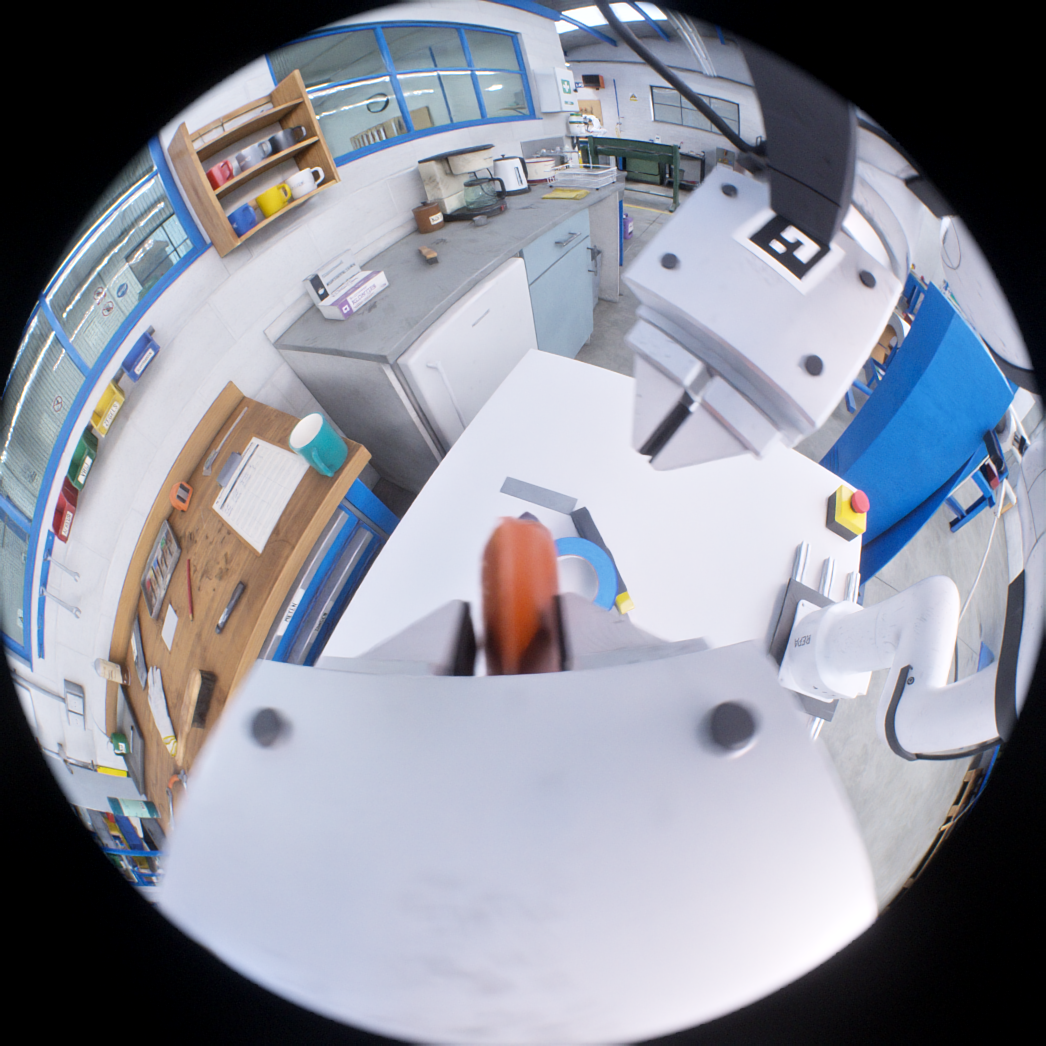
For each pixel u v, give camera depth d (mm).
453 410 946
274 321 776
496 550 84
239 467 661
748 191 54
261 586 521
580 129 1272
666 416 111
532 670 85
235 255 522
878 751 683
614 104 2438
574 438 589
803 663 325
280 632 562
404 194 891
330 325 763
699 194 65
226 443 726
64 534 222
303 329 799
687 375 97
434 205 888
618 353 1770
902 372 466
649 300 93
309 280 724
